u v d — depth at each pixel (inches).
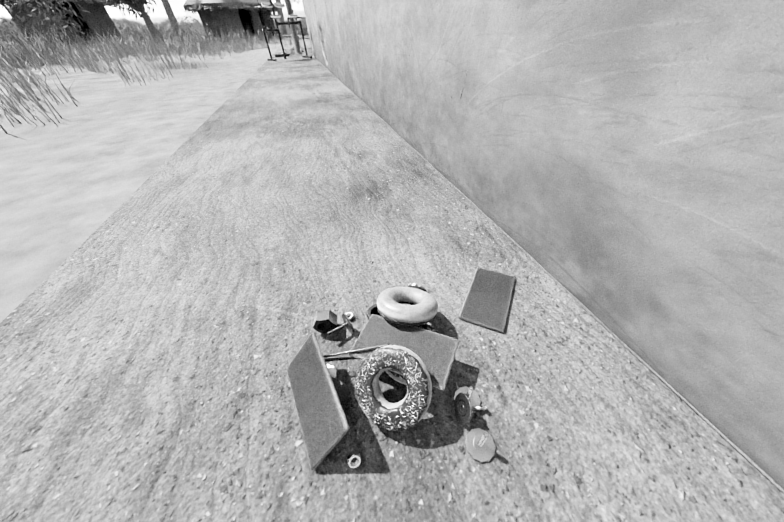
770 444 11.21
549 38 16.80
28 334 18.37
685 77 11.25
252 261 23.61
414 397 12.17
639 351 15.67
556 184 18.75
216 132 56.74
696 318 12.68
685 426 13.06
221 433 13.42
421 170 37.83
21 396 15.11
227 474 12.16
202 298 20.40
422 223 27.47
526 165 21.10
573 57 15.62
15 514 11.36
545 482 11.63
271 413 14.06
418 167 38.71
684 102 11.45
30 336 18.24
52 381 15.73
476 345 16.73
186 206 31.98
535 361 15.83
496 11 20.51
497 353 16.28
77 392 15.20
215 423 13.77
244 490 11.72
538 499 11.22
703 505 10.92
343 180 36.12
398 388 14.88
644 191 13.59
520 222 23.19
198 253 24.76
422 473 12.01
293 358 16.41
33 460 12.80
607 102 14.38
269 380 15.40
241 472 12.21
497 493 11.40
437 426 13.41
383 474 12.03
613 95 14.03
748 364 11.30
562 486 11.51
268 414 14.03
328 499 11.44
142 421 13.96
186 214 30.50
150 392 15.10
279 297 20.28
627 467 11.93
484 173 26.81
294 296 20.32
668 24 11.40
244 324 18.46
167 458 12.69
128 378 15.76
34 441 13.40
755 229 10.27
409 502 11.29
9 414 14.40
